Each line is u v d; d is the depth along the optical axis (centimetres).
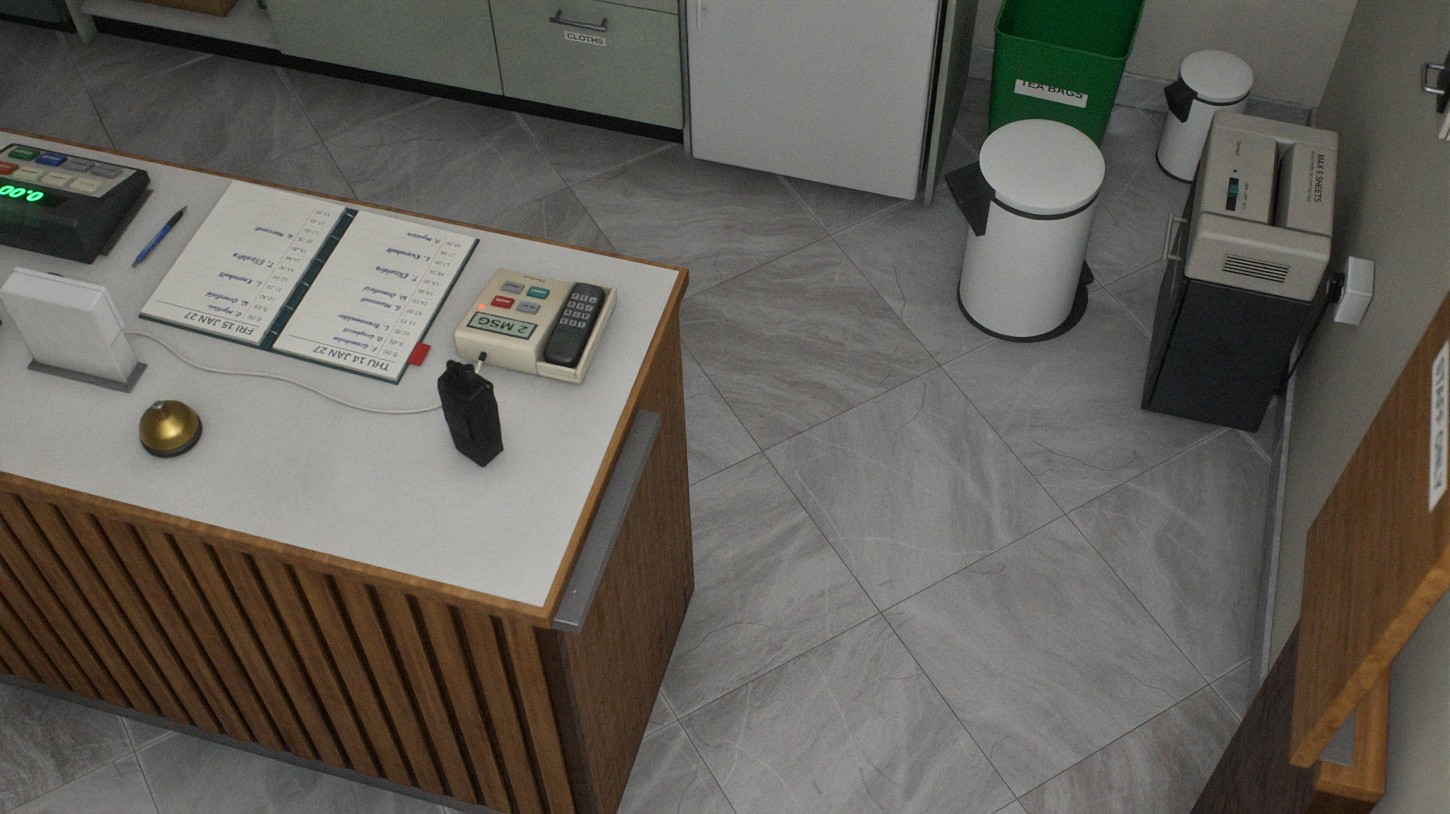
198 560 226.6
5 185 242.2
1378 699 197.9
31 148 253.6
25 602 258.4
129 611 248.9
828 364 348.5
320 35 387.1
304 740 273.3
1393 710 203.4
